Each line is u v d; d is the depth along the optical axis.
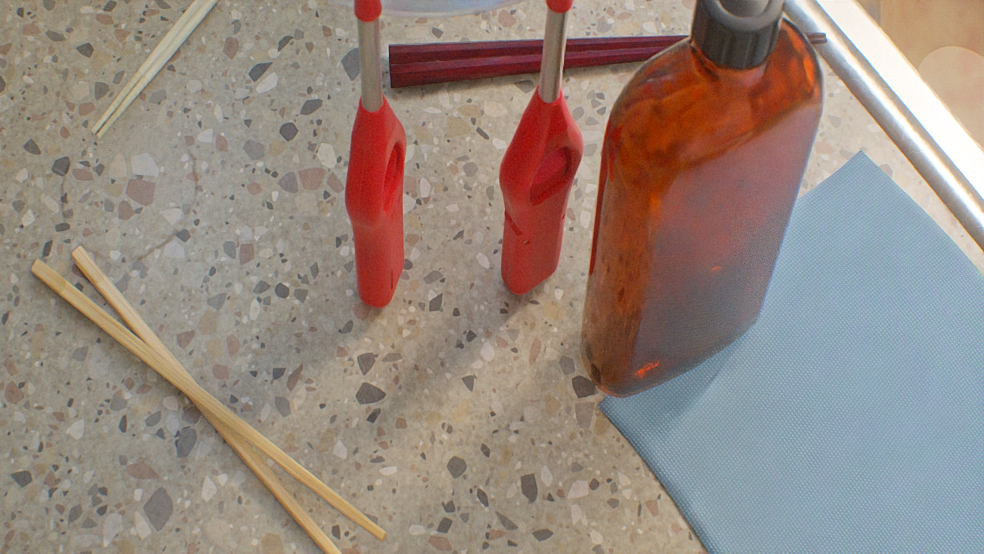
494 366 0.673
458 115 0.727
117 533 0.634
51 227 0.695
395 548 0.637
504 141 0.722
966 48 0.954
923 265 0.700
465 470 0.652
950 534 0.645
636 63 0.743
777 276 0.695
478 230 0.701
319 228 0.699
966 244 0.707
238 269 0.689
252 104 0.726
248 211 0.702
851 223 0.708
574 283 0.692
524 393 0.668
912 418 0.668
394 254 0.655
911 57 0.943
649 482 0.653
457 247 0.697
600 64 0.737
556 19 0.533
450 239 0.699
